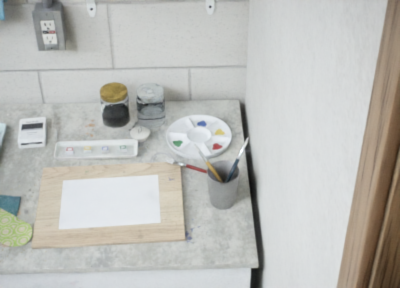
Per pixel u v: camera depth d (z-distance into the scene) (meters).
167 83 1.985
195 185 1.752
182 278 1.607
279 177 1.315
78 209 1.678
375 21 0.632
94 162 1.818
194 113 1.971
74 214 1.665
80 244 1.597
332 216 0.840
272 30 1.369
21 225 1.649
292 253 1.172
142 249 1.595
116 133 1.906
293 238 1.157
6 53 1.907
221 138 1.872
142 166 1.792
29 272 1.559
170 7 1.835
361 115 0.691
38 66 1.936
